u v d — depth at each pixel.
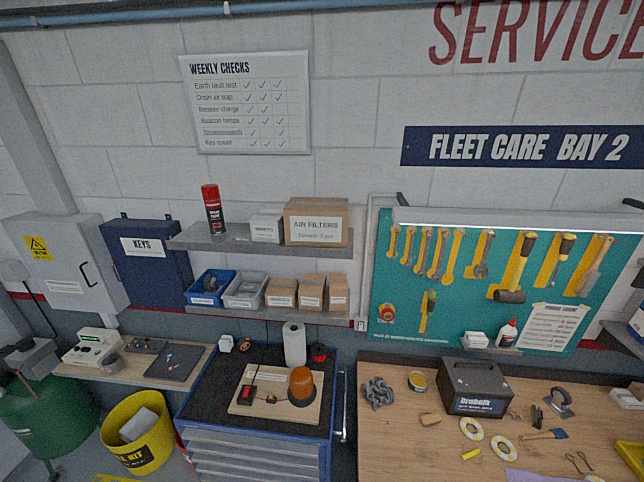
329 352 1.404
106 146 1.079
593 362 1.250
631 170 0.877
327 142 0.962
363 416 1.161
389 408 1.191
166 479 1.667
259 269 1.258
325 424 1.077
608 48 0.749
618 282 1.057
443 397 1.203
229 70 0.887
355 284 1.226
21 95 1.006
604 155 0.865
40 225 1.145
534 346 1.215
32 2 0.839
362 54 0.830
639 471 0.948
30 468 1.724
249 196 1.096
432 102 0.864
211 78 0.905
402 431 1.104
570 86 0.799
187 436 1.070
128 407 1.770
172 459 1.764
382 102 0.882
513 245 1.014
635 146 0.843
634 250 0.964
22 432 1.458
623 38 0.736
